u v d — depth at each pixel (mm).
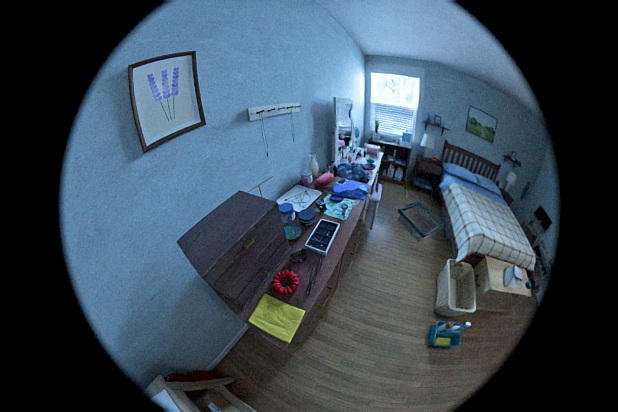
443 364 373
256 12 246
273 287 441
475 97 937
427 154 2002
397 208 2016
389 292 1099
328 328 924
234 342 769
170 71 184
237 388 439
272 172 801
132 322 159
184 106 293
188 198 424
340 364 663
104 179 126
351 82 1421
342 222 694
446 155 1878
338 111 1104
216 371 522
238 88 438
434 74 1202
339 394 445
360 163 1491
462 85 986
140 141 206
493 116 848
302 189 939
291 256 554
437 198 2136
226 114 450
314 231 632
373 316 952
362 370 591
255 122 588
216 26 190
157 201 316
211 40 223
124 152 172
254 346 787
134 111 150
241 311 381
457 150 1678
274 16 320
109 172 139
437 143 1901
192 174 416
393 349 675
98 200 113
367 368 597
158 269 329
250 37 330
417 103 1735
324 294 628
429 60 1042
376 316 947
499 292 386
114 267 157
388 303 1018
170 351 282
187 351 384
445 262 1184
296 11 373
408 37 685
